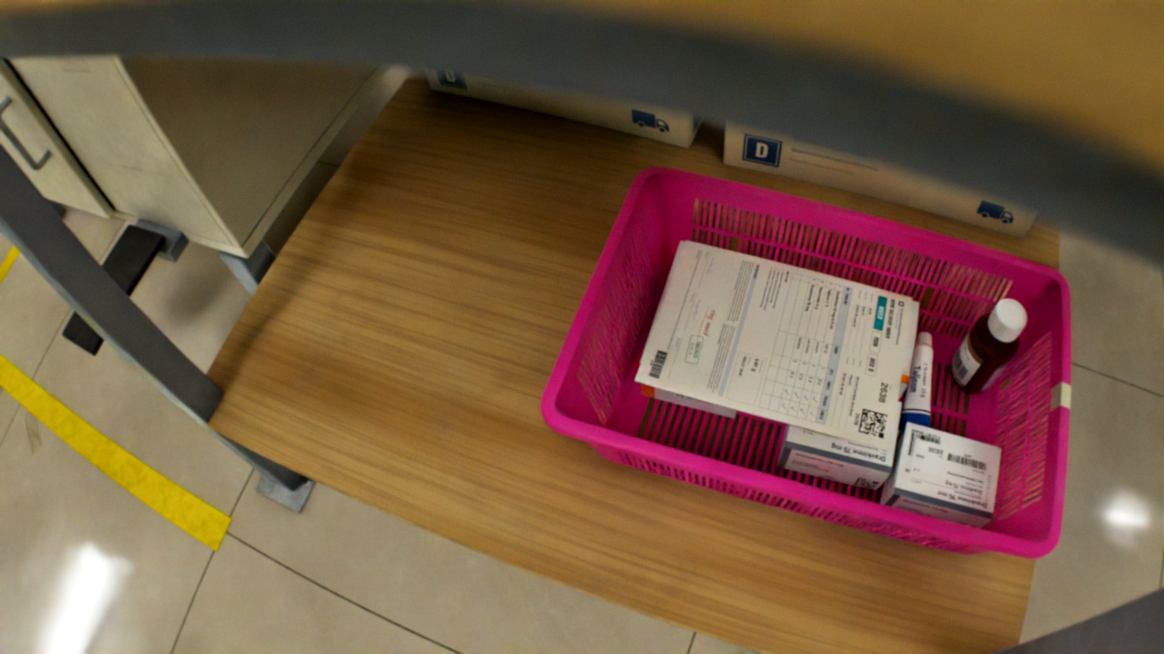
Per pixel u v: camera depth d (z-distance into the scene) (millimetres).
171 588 811
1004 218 690
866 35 52
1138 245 99
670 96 119
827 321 600
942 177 110
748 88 111
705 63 110
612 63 117
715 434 631
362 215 790
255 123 808
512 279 728
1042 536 450
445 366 686
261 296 749
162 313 1033
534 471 628
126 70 579
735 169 775
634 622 765
